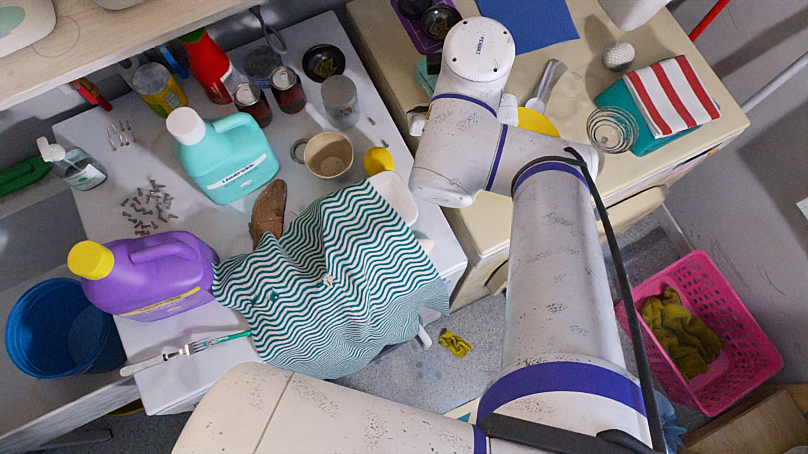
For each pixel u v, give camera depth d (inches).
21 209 48.23
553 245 19.91
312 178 43.98
